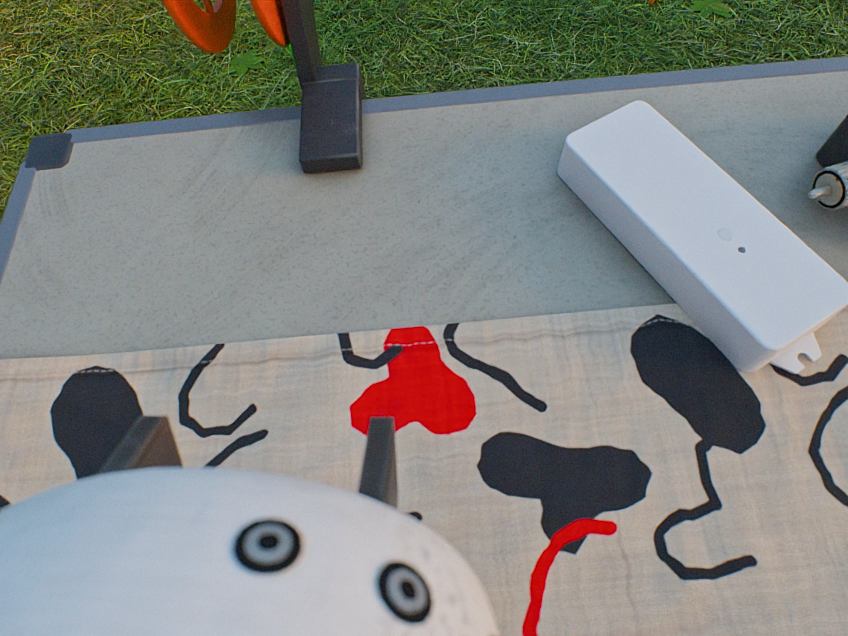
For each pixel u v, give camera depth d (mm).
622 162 238
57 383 228
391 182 267
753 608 179
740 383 213
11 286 253
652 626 179
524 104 285
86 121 1316
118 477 63
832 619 176
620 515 194
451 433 211
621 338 224
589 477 201
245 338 235
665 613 180
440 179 266
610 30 1351
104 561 50
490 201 259
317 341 231
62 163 285
